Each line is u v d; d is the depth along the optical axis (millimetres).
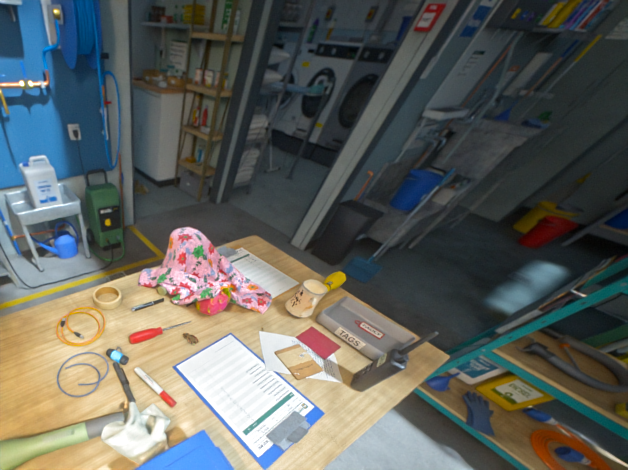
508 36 1637
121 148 2060
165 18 2516
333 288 770
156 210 2871
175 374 581
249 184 3199
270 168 3799
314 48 3625
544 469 1132
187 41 2556
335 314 722
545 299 1047
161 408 528
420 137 1924
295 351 631
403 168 2206
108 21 1513
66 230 2123
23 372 569
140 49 2854
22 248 2245
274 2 1851
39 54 1461
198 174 3135
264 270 840
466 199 3130
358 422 526
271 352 631
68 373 572
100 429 458
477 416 1261
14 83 1464
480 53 1617
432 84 1619
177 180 3333
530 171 2693
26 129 1670
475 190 3045
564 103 2402
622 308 1082
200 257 722
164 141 2863
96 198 1950
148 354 613
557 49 2111
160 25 2493
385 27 3433
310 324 698
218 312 660
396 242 2206
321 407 544
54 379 561
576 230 2886
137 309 696
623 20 2071
